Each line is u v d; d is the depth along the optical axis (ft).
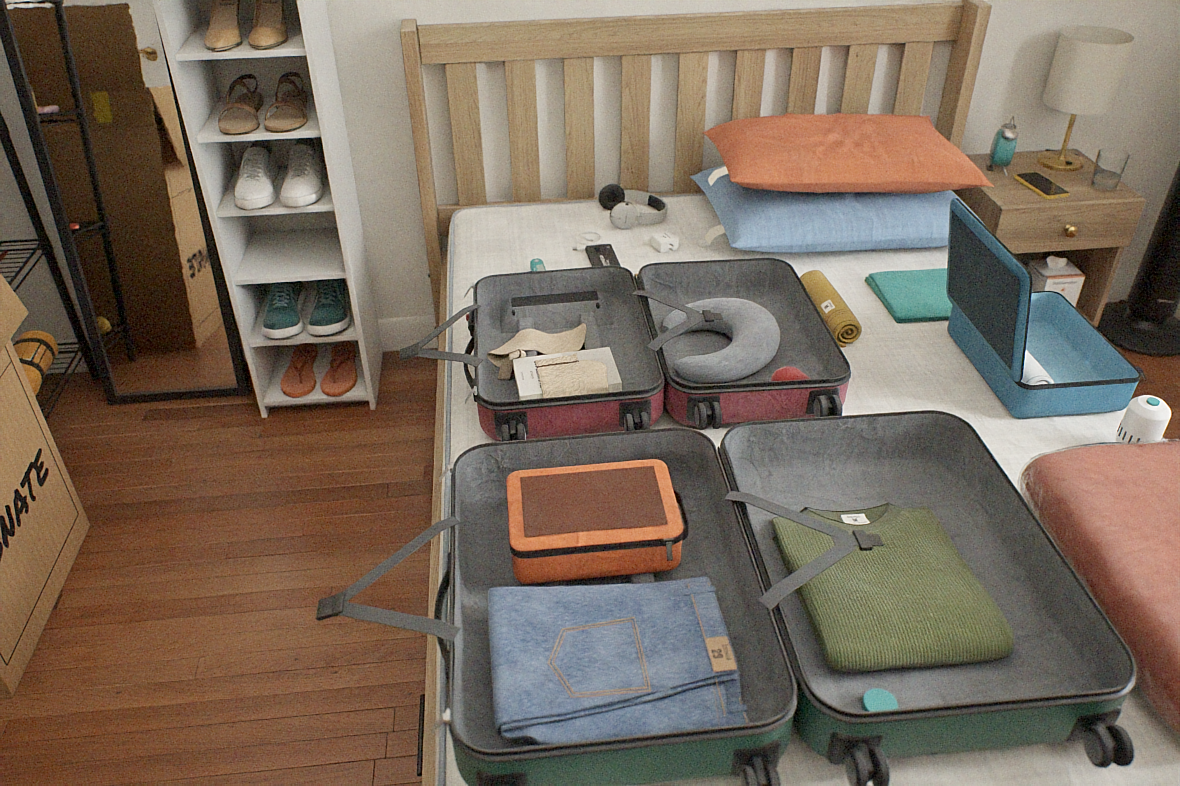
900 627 4.462
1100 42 8.603
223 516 7.877
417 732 6.204
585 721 4.097
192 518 7.862
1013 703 3.858
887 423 5.402
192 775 5.976
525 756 3.702
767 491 5.453
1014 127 8.707
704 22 8.143
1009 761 4.116
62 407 9.130
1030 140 9.277
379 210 8.996
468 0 7.999
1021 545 4.822
